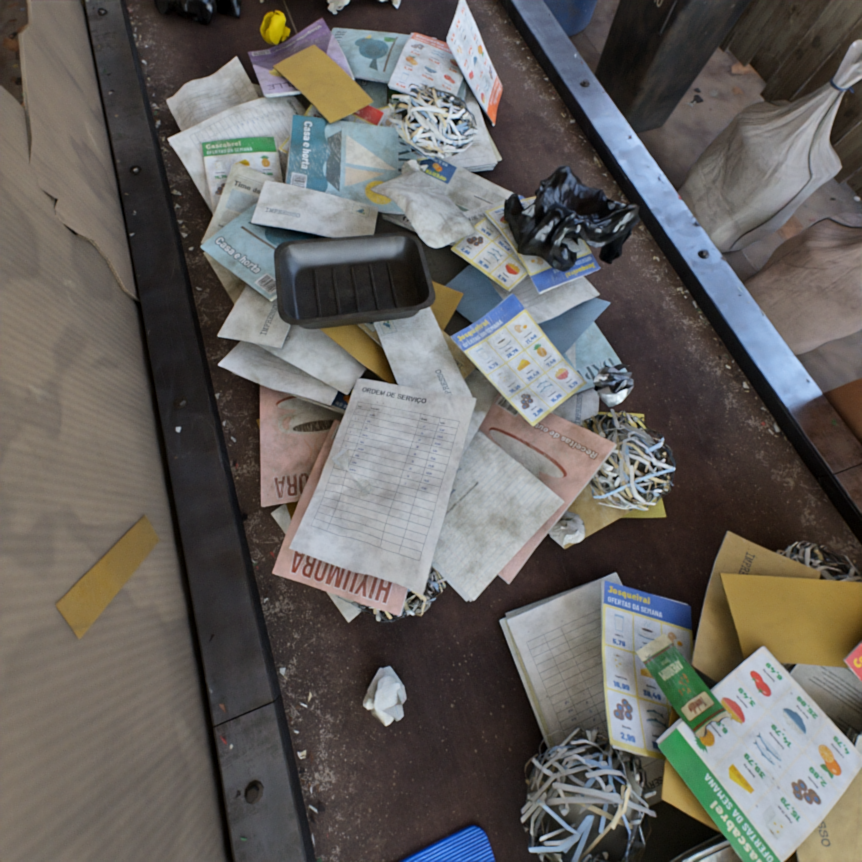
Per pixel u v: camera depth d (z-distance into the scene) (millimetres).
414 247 708
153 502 627
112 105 935
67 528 447
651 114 2136
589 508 696
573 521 649
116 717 432
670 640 609
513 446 678
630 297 867
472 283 846
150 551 576
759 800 487
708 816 493
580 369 782
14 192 552
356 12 1137
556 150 999
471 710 613
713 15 1742
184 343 750
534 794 544
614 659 584
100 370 604
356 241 697
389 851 558
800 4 1685
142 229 829
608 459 652
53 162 659
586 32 2496
